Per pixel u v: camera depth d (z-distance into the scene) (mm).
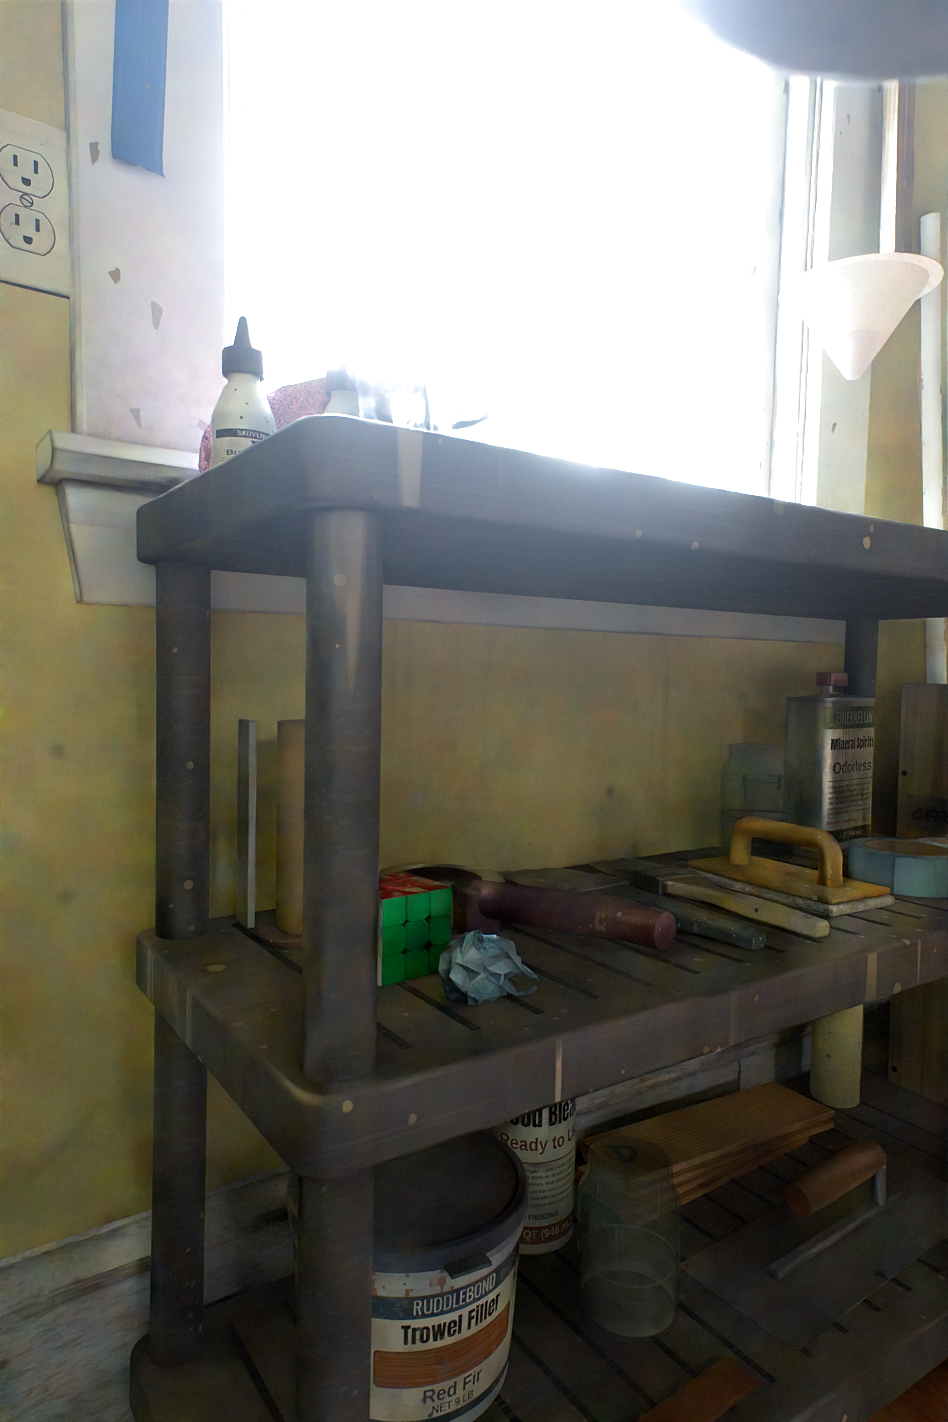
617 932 602
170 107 677
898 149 1123
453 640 866
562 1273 772
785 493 1153
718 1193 894
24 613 655
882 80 111
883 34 102
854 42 103
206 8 689
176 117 679
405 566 643
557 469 470
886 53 105
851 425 1174
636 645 1005
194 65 685
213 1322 710
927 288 891
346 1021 430
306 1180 437
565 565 619
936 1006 1162
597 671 974
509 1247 626
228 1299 749
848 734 1035
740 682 1109
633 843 1019
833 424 1153
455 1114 454
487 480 445
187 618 641
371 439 408
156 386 680
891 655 1291
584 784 972
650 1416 626
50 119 651
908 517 1296
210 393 703
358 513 418
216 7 693
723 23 100
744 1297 748
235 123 729
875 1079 1155
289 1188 654
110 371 661
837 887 784
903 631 1305
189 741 646
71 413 666
